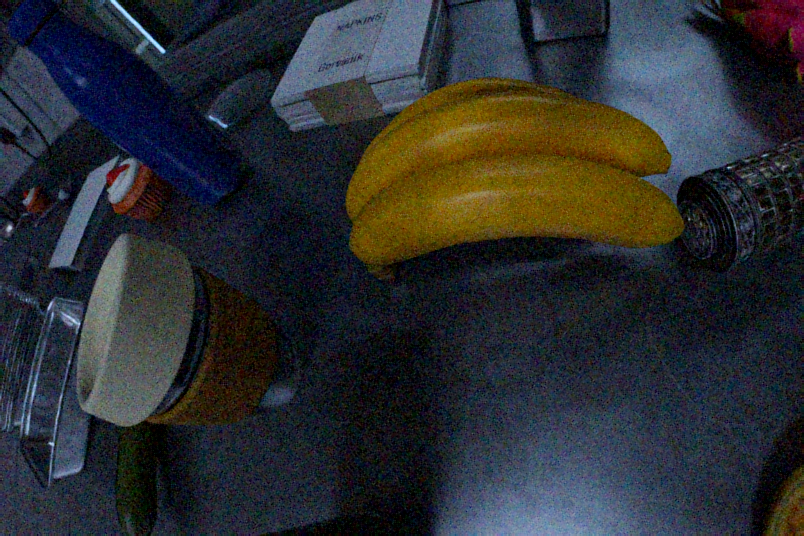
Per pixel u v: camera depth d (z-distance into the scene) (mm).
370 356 221
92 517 258
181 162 277
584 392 169
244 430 233
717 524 116
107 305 163
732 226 127
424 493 178
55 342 348
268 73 430
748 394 134
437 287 223
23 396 342
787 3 125
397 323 223
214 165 300
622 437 154
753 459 120
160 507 233
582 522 144
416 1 293
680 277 170
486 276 214
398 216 147
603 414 162
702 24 223
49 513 988
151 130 243
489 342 198
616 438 155
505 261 213
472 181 134
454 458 180
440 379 200
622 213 133
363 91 281
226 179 317
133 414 124
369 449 198
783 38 146
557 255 203
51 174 711
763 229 124
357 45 290
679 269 172
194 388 145
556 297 194
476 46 302
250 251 299
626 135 140
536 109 144
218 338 154
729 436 131
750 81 189
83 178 631
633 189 134
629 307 176
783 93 174
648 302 173
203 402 152
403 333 219
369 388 213
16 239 827
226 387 160
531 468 164
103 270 158
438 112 155
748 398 133
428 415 194
